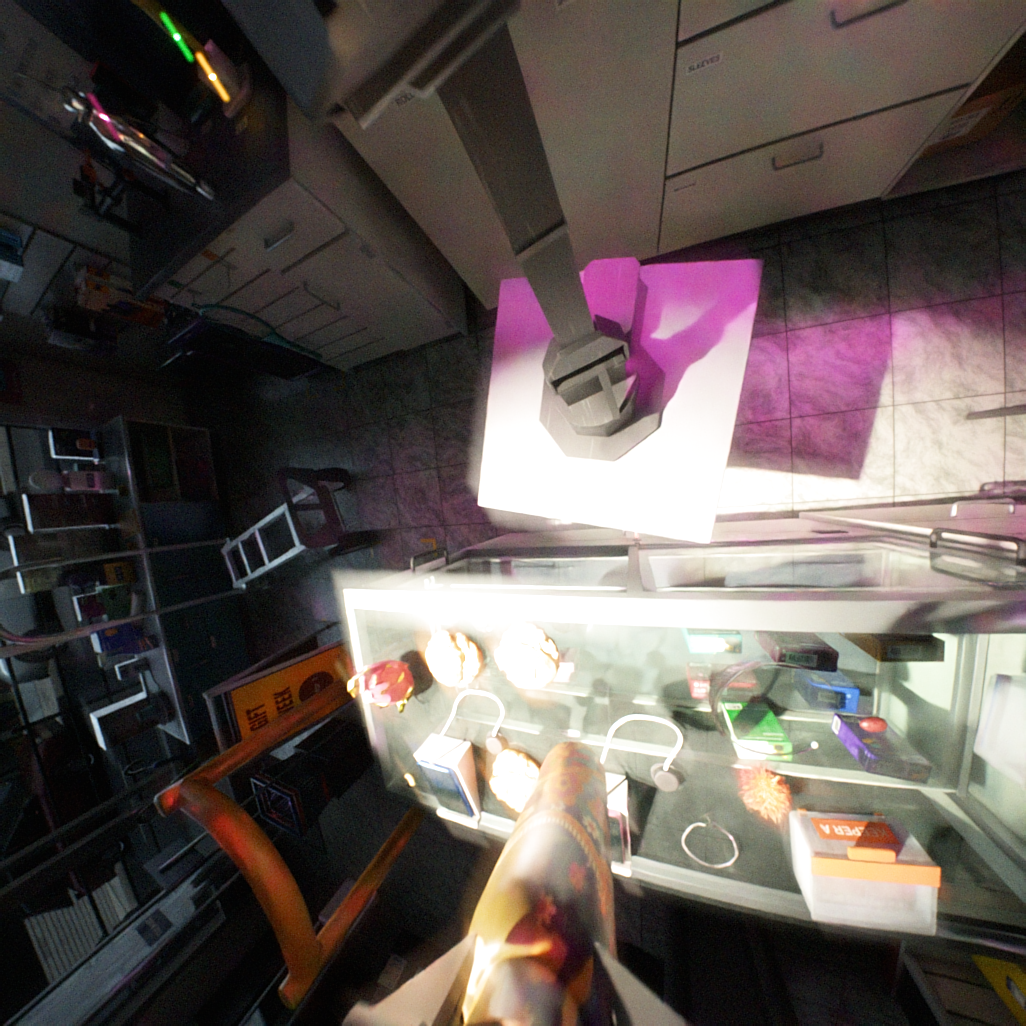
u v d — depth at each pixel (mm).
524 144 144
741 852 1270
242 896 2441
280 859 754
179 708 1870
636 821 1426
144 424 1852
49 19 532
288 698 1510
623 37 486
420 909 2104
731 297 398
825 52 503
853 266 934
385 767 612
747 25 470
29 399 1602
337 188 758
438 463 1573
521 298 496
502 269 1056
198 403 2308
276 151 599
